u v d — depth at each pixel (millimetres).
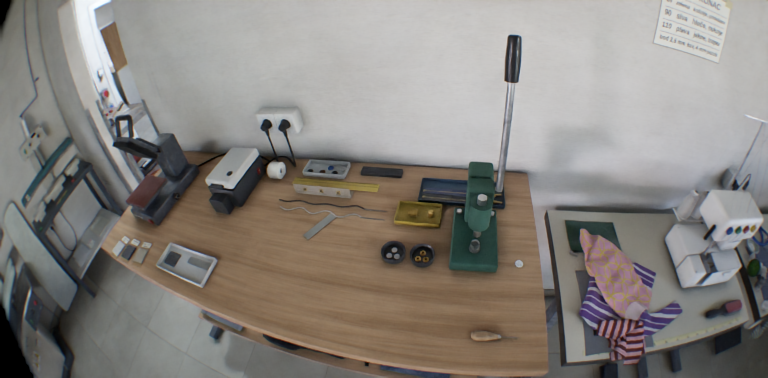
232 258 756
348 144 1041
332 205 913
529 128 894
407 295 680
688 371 951
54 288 982
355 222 861
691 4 527
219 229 838
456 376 1058
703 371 902
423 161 1040
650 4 575
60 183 1145
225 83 941
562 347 676
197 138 1148
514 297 658
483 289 682
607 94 772
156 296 1464
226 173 883
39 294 770
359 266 746
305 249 788
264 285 695
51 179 1130
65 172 1218
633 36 646
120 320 1239
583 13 645
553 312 963
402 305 660
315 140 1052
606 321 679
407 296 678
